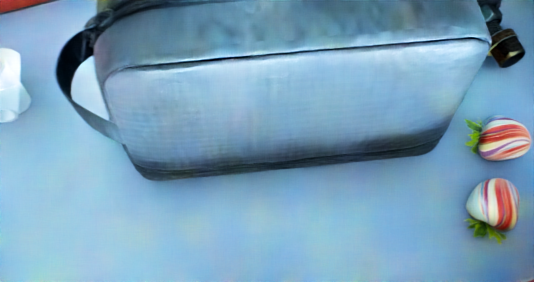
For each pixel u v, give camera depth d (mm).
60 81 452
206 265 488
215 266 488
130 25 370
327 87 391
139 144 441
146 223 504
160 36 364
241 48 363
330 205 514
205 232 501
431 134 482
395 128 454
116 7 389
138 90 372
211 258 491
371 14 373
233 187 521
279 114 411
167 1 375
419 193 520
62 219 505
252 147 456
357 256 493
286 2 374
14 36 593
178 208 511
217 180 523
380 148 490
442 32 372
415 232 504
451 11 377
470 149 541
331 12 372
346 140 465
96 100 560
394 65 380
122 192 517
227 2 376
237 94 384
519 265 492
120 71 362
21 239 496
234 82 375
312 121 426
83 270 485
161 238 498
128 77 363
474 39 375
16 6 608
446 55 378
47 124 547
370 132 455
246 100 391
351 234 502
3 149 534
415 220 509
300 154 481
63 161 530
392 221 508
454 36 373
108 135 451
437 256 494
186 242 497
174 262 489
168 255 492
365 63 375
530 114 559
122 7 385
